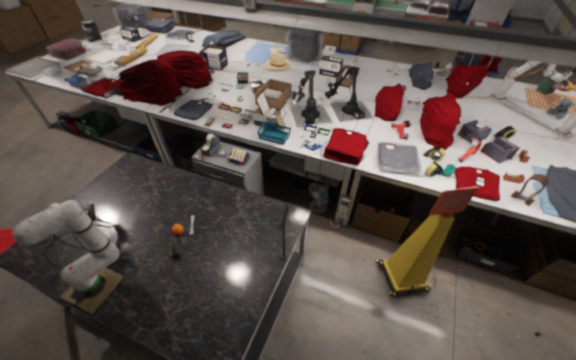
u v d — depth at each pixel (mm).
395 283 2565
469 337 2398
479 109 3160
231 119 3032
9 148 4136
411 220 3075
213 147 2793
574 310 2549
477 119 3025
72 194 3518
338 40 6125
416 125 2952
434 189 2332
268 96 3073
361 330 2438
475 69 3214
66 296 1780
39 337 2405
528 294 2649
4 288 2698
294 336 2406
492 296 2637
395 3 6664
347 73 2836
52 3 6849
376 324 2471
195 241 2065
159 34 4768
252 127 2933
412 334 2415
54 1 6873
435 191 2362
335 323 2477
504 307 2568
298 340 2385
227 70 3837
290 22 1936
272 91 3253
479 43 1621
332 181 3366
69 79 3473
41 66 3923
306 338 2395
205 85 3545
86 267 1659
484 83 3572
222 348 1588
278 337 2401
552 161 2564
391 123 2900
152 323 1679
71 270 1629
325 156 2572
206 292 1807
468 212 3313
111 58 4077
